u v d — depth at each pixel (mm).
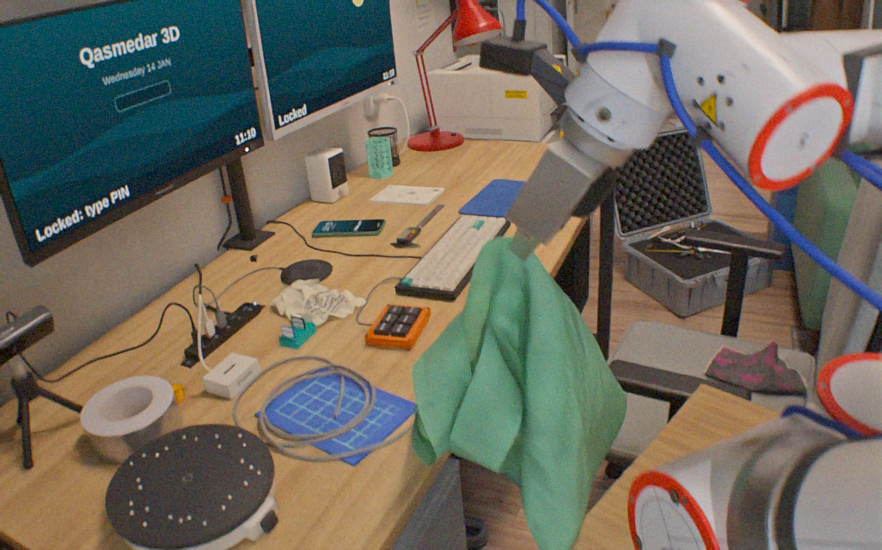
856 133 375
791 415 441
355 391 874
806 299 1898
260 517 646
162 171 1002
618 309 2420
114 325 1118
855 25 2175
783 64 336
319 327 1040
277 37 1221
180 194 1241
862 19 2124
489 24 1580
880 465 266
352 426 800
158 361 980
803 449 345
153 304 1158
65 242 845
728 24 366
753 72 343
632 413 1187
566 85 490
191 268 1294
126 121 919
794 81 327
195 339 972
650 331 1441
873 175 328
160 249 1208
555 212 487
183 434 758
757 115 337
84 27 820
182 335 1048
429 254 1198
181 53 1000
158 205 1190
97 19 838
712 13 376
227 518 630
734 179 373
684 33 384
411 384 885
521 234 510
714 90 364
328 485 719
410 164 1780
